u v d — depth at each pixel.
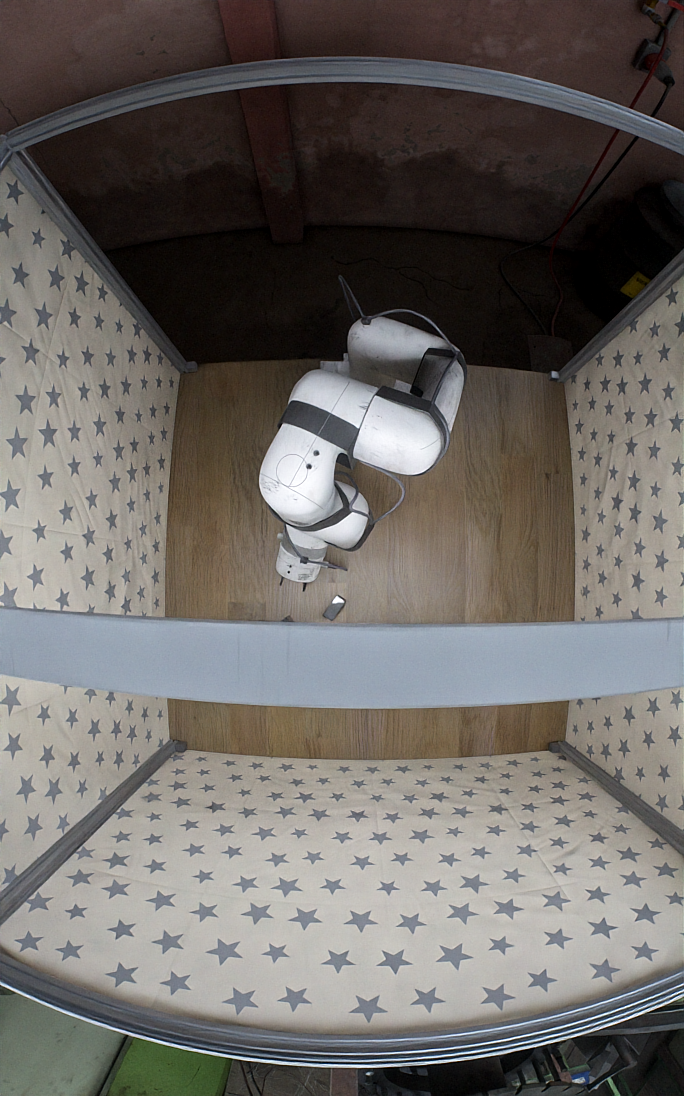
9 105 0.665
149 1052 0.482
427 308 1.620
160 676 0.175
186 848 0.466
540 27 0.565
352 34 0.680
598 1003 0.193
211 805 0.587
